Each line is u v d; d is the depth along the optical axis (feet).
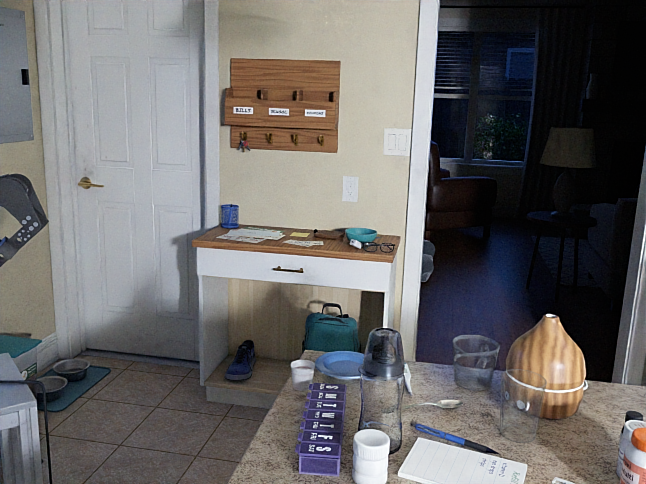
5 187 4.563
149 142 10.412
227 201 9.943
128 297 11.127
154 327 11.144
